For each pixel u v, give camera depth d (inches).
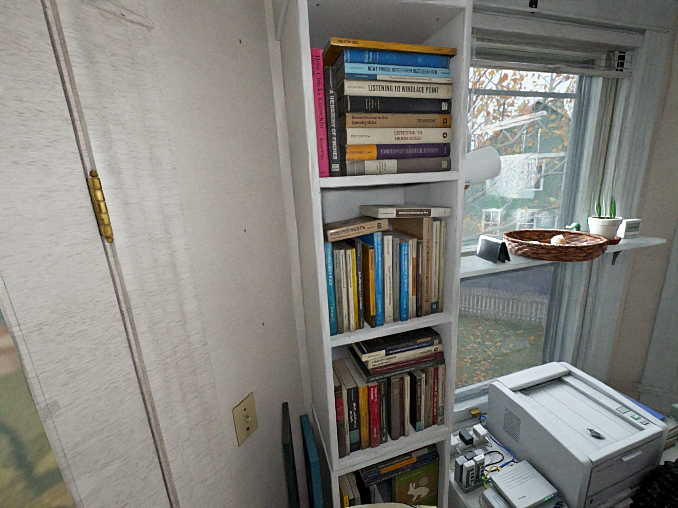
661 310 53.39
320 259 24.04
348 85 22.63
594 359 56.22
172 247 21.37
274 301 32.75
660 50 44.18
